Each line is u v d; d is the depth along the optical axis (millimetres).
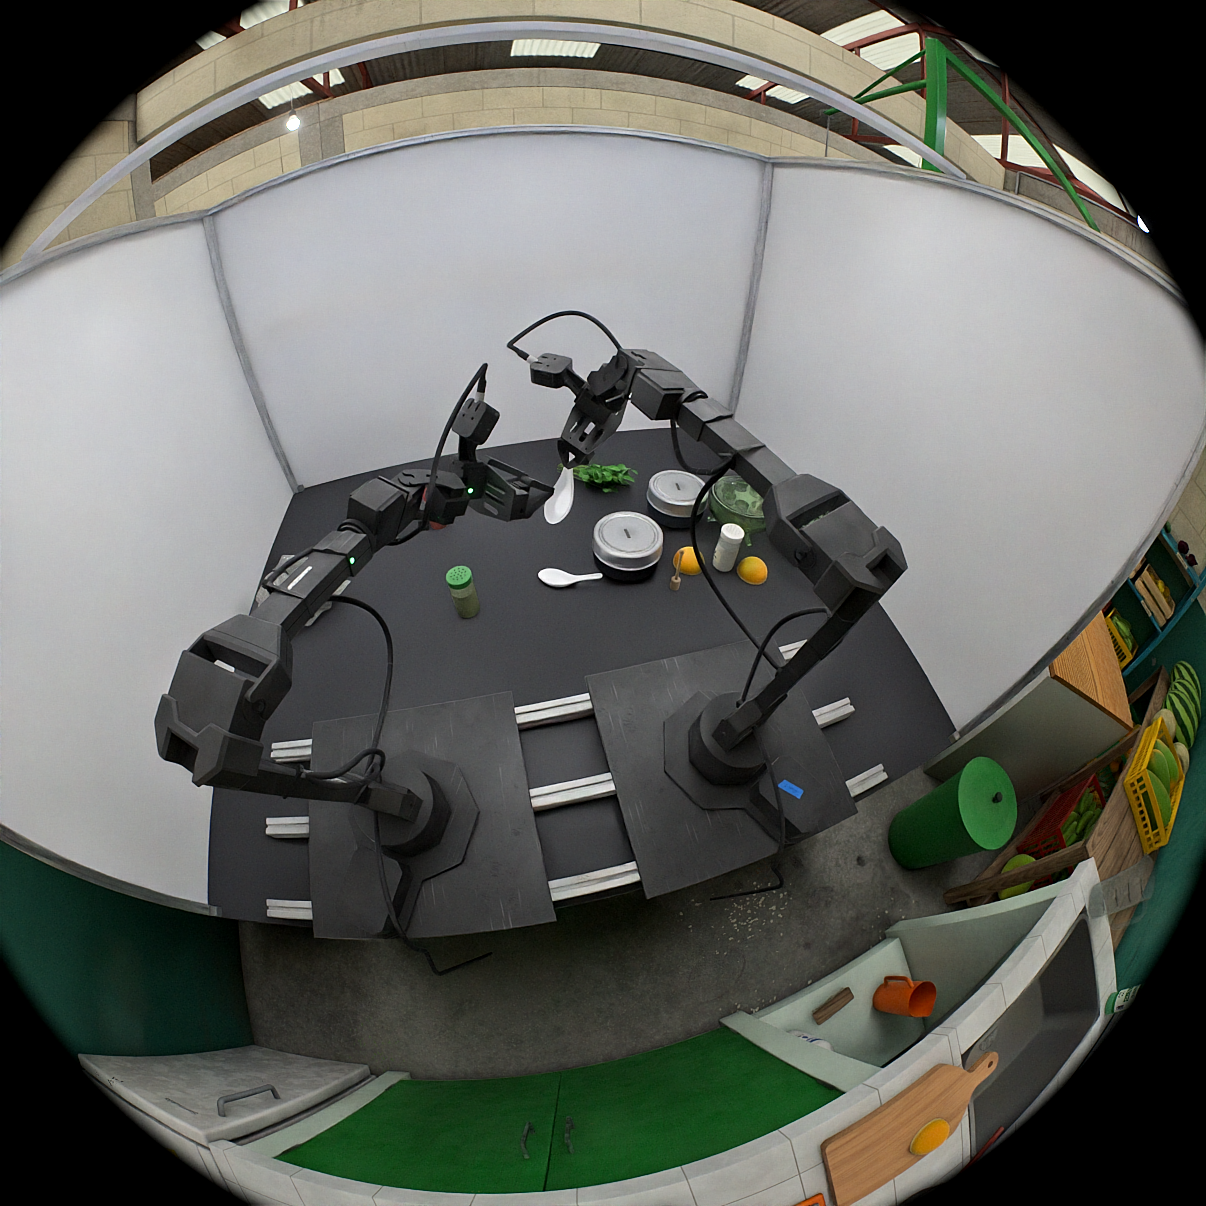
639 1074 645
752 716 502
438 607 894
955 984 603
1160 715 524
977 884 870
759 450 378
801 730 672
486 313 981
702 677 745
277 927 1005
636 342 1138
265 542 1000
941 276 457
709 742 584
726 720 526
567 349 1117
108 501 411
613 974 1018
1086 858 448
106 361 344
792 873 1193
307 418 1049
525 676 790
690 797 607
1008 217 244
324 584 330
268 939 966
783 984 941
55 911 258
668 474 1061
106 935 388
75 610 333
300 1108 354
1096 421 269
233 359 790
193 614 655
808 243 752
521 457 1264
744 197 799
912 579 782
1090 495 319
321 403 1031
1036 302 291
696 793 605
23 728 194
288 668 267
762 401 1201
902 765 645
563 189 751
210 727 207
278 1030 736
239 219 541
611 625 865
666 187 773
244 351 818
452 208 733
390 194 657
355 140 1409
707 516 1086
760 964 1000
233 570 828
